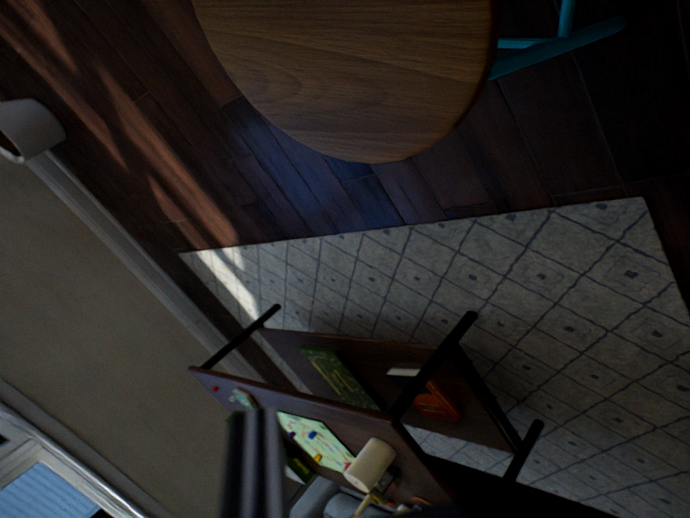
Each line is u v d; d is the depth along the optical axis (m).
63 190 2.304
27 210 2.223
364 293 1.606
